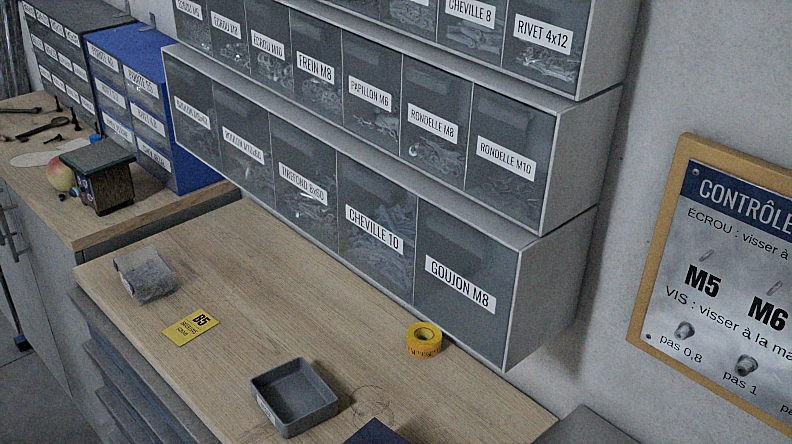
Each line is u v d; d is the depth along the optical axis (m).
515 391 1.241
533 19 0.825
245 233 1.608
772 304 0.814
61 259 1.618
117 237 1.573
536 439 1.160
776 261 0.792
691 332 0.903
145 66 1.574
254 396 1.203
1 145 1.831
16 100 2.048
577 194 0.919
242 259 1.530
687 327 0.903
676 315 0.915
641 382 1.041
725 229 0.823
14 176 1.709
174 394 1.267
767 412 0.870
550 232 0.918
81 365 1.889
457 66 0.915
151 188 1.678
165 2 1.687
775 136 0.775
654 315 0.941
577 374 1.132
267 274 1.490
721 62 0.789
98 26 1.773
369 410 1.200
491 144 0.903
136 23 1.797
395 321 1.381
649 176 0.907
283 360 1.290
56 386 2.346
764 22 0.741
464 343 1.039
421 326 1.326
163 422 1.396
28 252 1.857
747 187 0.785
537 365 1.194
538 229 0.905
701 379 0.928
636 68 0.866
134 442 1.539
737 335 0.861
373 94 1.038
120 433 1.726
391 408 1.204
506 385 1.252
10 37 2.208
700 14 0.786
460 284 0.994
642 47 0.850
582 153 0.882
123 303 1.406
